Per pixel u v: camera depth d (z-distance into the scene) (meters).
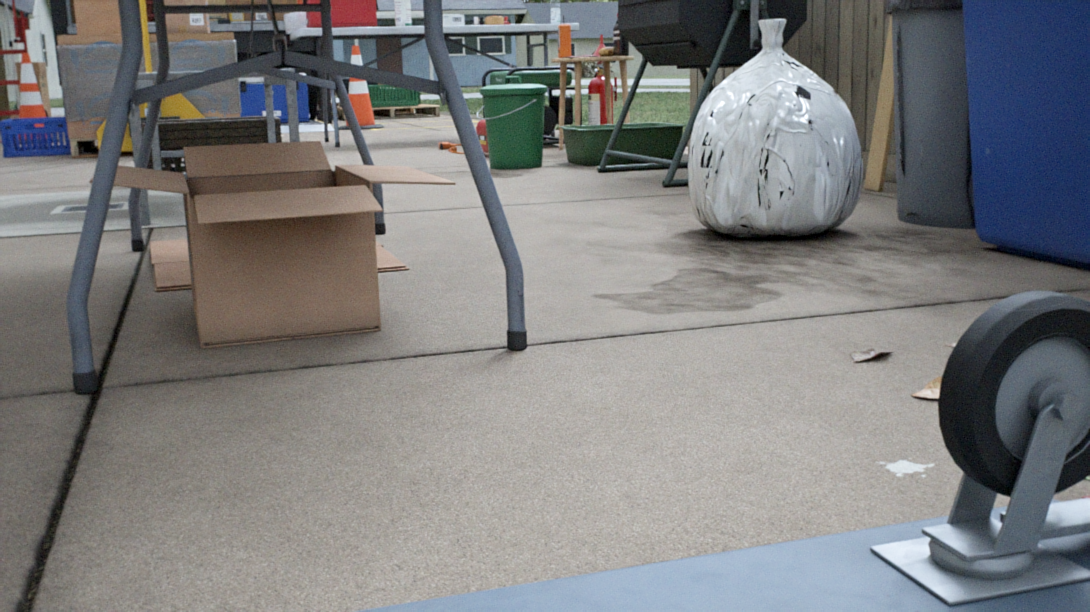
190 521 1.121
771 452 1.269
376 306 1.924
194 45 6.910
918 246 2.649
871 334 1.806
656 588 0.661
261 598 0.949
